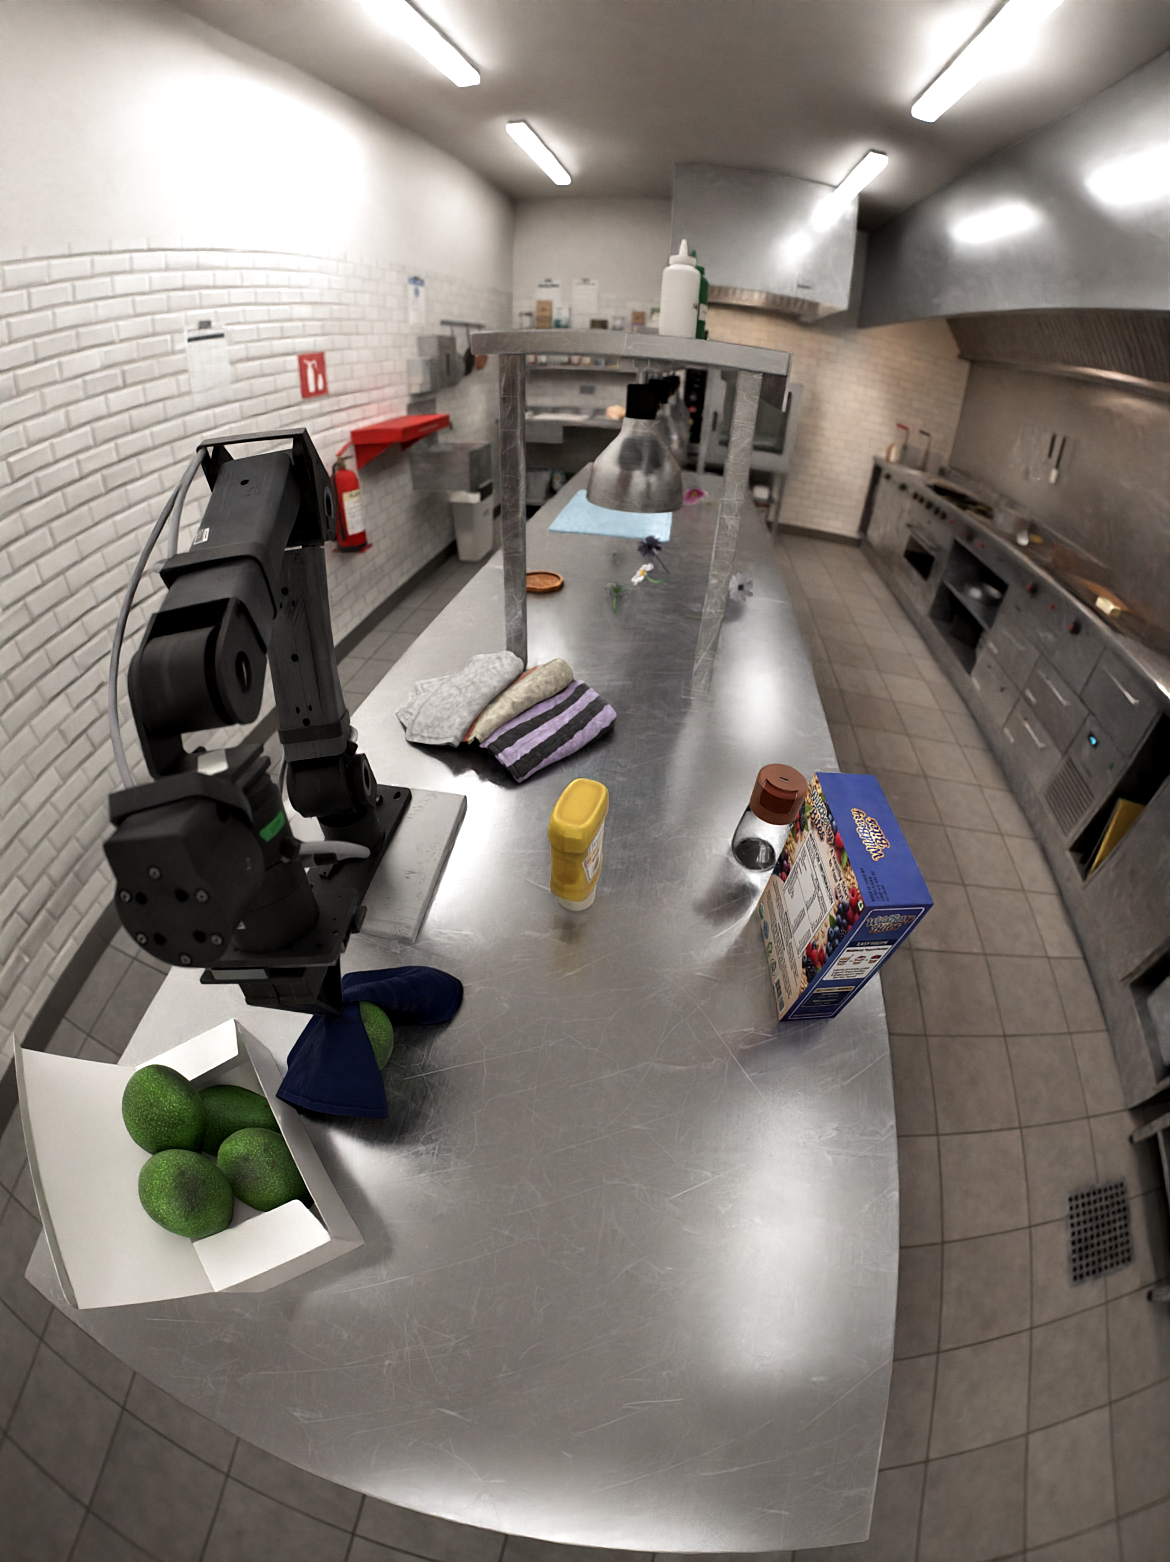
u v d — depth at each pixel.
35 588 0.961
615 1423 0.212
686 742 0.793
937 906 1.628
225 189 0.938
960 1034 1.276
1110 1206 0.764
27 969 1.015
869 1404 0.198
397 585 3.099
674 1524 0.136
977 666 2.427
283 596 0.424
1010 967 1.428
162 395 1.172
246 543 0.284
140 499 1.243
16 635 0.933
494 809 0.678
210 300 1.169
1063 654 1.720
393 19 0.599
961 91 0.635
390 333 2.273
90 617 1.176
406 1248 0.314
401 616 3.032
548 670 0.784
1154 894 1.107
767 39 0.728
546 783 0.717
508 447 0.676
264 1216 0.263
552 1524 0.138
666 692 0.889
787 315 3.400
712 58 0.917
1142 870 1.182
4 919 0.949
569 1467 0.180
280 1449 0.155
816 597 3.530
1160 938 1.039
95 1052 1.079
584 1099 0.422
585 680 0.906
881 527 3.895
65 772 1.169
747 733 0.816
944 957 1.477
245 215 1.088
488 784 0.711
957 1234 0.850
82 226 0.584
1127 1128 0.927
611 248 3.277
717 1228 0.336
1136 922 1.163
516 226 3.218
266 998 0.300
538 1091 0.425
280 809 0.293
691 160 2.059
